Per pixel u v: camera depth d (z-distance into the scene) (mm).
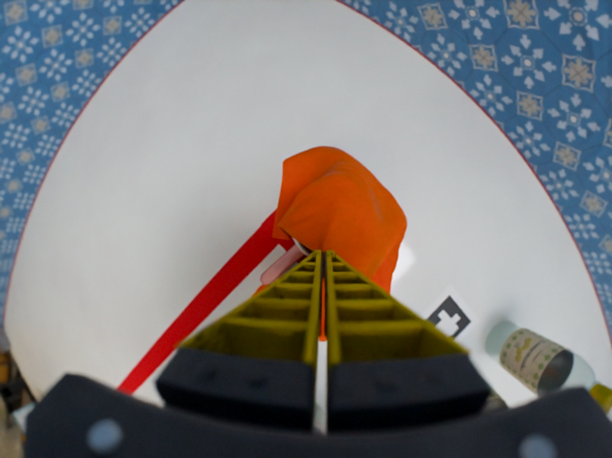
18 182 276
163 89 294
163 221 289
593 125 112
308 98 268
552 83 128
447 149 248
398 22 229
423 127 252
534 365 144
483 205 242
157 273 289
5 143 209
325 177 195
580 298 214
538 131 183
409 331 60
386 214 218
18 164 257
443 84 248
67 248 317
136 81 303
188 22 294
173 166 288
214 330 61
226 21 285
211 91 284
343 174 193
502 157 238
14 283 357
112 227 301
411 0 184
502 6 112
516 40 129
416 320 62
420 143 252
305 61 269
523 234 233
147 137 295
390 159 256
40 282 333
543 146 189
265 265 272
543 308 226
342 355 64
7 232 300
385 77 257
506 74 169
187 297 283
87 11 187
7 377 848
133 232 295
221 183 279
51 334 330
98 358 308
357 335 62
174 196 287
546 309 225
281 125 271
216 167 280
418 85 252
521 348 172
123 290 298
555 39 94
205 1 292
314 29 268
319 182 192
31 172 294
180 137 288
